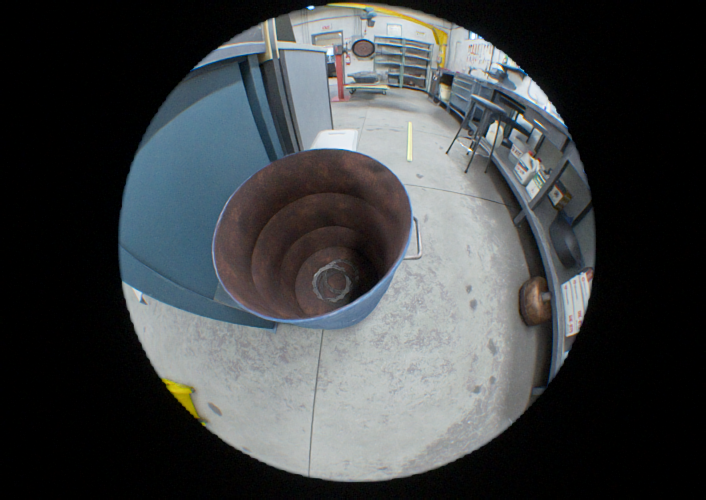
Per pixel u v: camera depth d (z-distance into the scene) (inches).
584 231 18.35
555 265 19.34
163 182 5.81
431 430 13.50
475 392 16.28
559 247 19.34
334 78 222.16
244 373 19.16
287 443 11.93
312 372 20.74
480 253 30.62
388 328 24.49
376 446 12.65
